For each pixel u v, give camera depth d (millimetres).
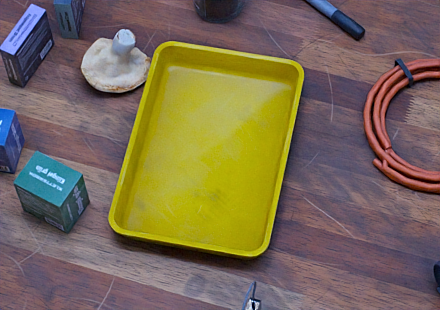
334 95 1566
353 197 1496
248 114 1554
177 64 1591
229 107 1560
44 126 1558
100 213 1497
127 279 1454
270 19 1626
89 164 1530
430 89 1566
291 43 1606
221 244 1469
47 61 1605
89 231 1486
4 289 1453
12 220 1496
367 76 1579
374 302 1430
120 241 1478
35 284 1455
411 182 1488
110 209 1460
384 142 1510
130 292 1446
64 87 1585
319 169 1516
